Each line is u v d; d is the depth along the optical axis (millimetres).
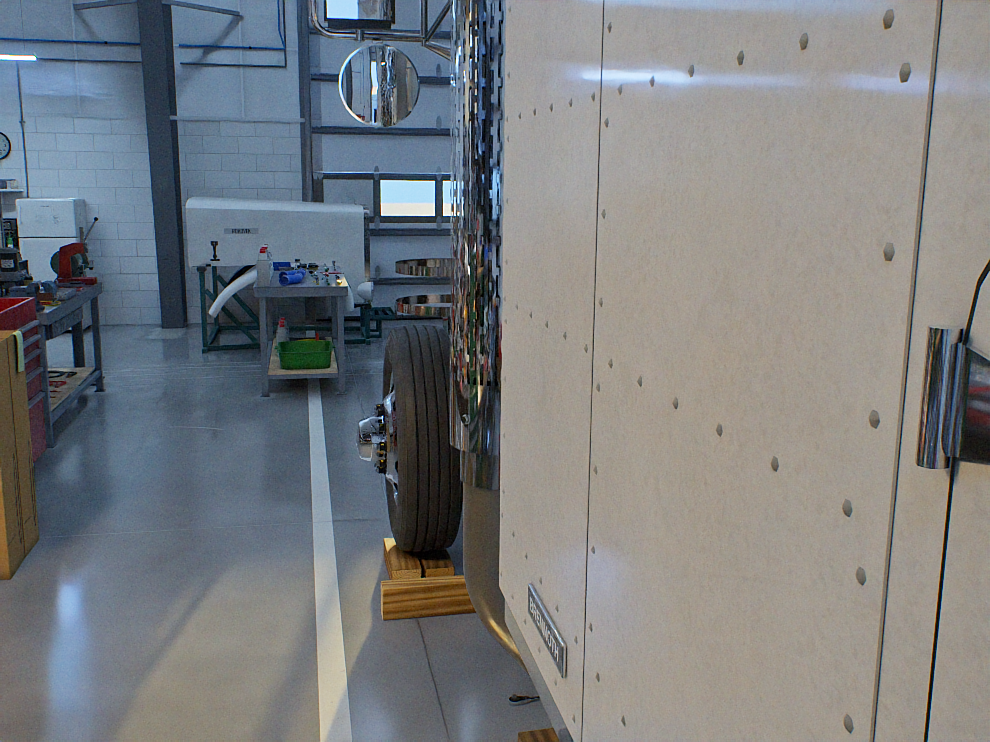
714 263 778
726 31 746
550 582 1339
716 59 765
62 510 5393
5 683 3575
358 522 5245
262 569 4613
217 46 11538
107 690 3531
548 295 1307
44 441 5975
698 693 834
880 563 563
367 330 10757
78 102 11405
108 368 9282
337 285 8152
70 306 7086
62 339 10852
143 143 11615
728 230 751
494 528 1878
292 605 4232
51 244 11035
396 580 4154
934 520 514
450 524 4259
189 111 11641
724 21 749
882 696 565
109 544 4908
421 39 2539
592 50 1084
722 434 772
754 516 720
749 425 724
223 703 3449
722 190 760
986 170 468
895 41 537
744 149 721
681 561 864
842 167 592
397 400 4186
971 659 482
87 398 8050
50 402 6606
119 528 5128
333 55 11772
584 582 1172
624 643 1028
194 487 5804
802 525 651
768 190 685
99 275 11805
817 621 635
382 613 4109
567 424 1229
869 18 560
